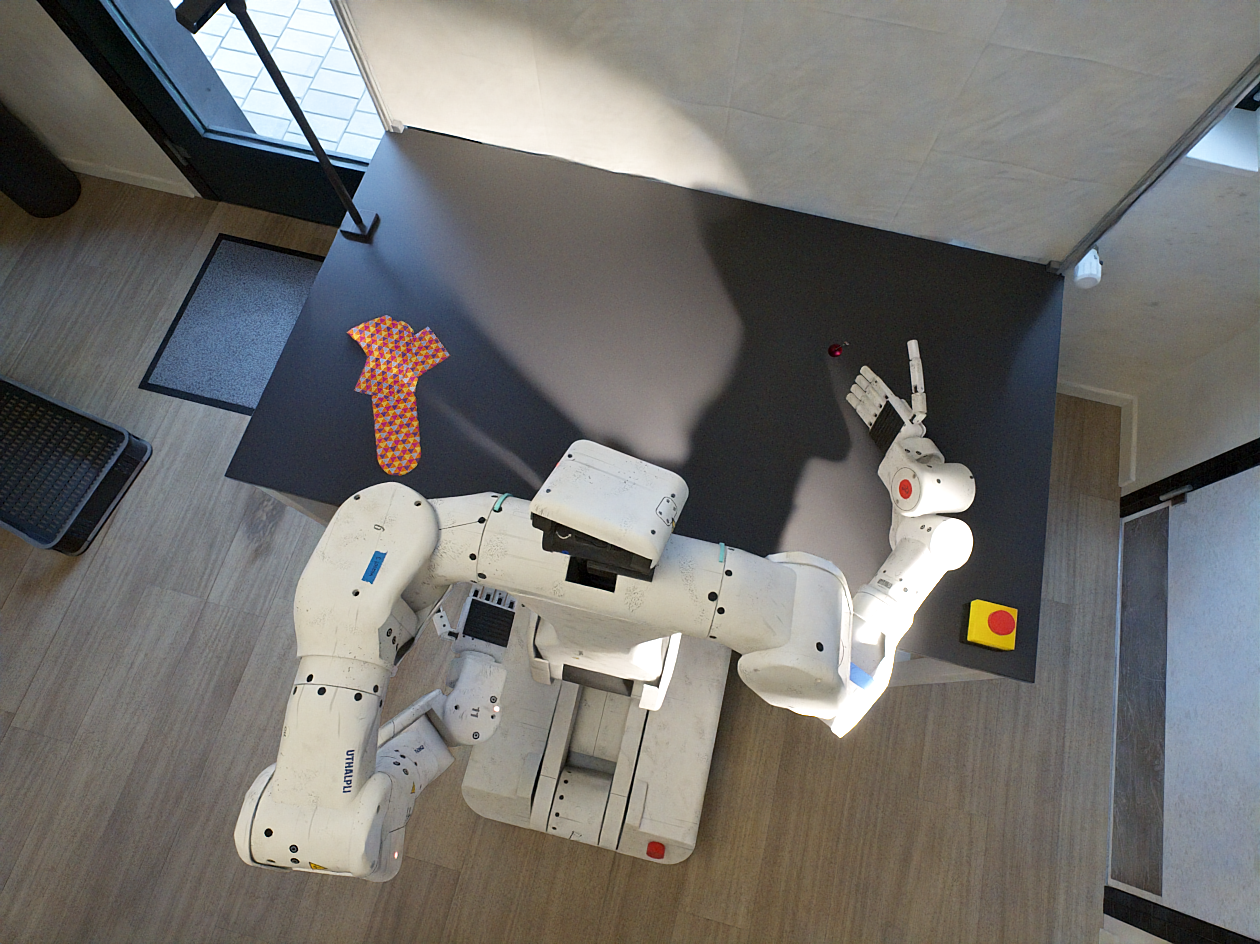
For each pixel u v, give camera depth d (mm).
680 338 1367
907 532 1067
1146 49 997
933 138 1223
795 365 1350
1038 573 1227
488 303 1388
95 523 2019
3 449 2096
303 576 667
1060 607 1983
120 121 2110
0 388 2159
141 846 1776
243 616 1959
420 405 1318
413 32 1293
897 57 1104
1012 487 1276
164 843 1778
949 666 1386
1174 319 1776
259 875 1758
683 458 1289
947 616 1202
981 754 1859
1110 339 1910
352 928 1723
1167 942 1536
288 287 2285
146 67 1849
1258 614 1510
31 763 1835
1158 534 1884
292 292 2280
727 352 1358
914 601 1017
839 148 1298
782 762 1850
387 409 1312
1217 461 1730
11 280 2294
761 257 1427
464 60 1321
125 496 2065
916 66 1109
